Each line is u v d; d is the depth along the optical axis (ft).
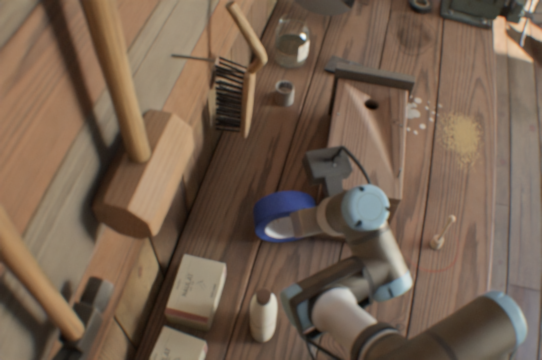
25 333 1.570
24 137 1.355
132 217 1.825
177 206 3.250
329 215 2.584
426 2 4.719
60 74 1.457
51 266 1.669
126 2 1.743
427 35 4.536
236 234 3.441
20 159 1.360
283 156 3.781
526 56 8.769
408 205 3.590
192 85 2.725
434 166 3.770
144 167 1.865
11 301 1.455
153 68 2.148
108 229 2.086
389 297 2.402
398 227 3.496
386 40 4.478
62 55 1.440
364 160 3.196
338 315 2.124
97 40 1.387
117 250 2.233
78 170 1.718
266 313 2.754
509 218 6.990
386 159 3.205
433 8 4.759
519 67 8.601
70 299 1.863
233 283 3.259
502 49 8.828
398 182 3.118
